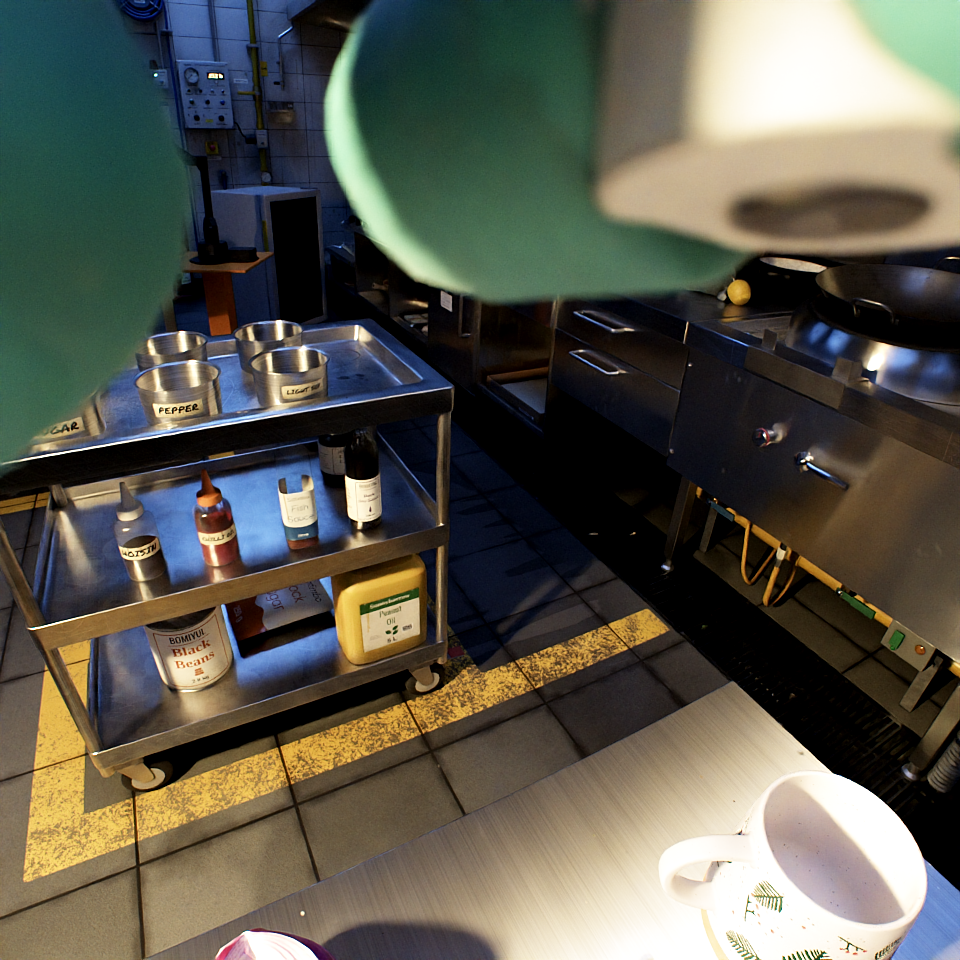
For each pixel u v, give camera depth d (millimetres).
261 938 275
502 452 2525
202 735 1116
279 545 1129
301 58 4272
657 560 1935
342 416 954
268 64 4190
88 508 1195
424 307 3550
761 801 303
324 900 332
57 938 920
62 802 1123
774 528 1404
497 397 2519
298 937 271
